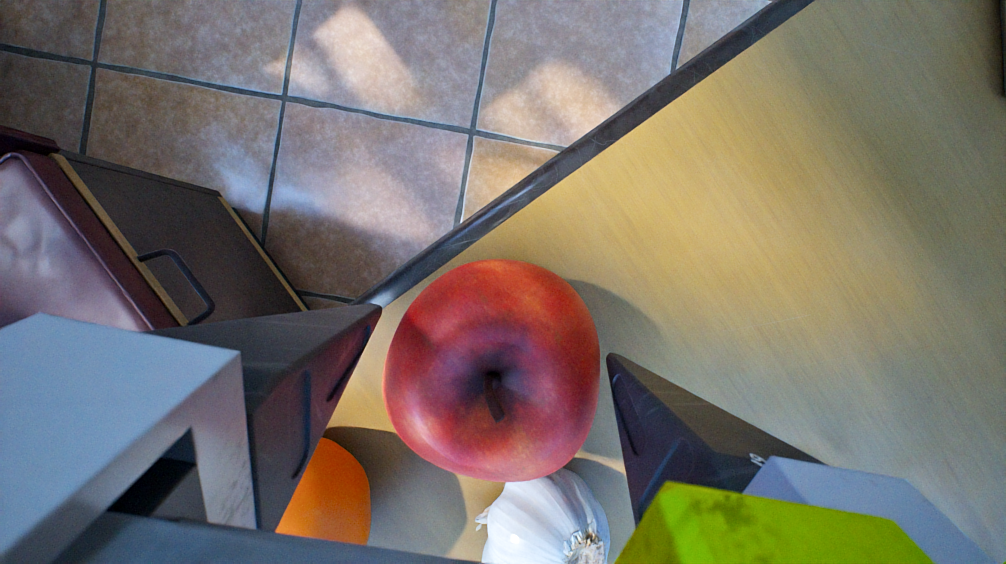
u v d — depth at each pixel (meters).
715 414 0.080
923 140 0.155
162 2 0.826
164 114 0.837
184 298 0.512
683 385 0.157
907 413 0.160
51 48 0.824
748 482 0.057
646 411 0.084
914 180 0.156
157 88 0.834
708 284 0.155
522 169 0.863
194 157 0.843
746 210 0.154
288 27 0.835
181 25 0.829
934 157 0.155
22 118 0.829
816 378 0.158
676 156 0.153
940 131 0.155
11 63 0.823
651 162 0.152
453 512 0.157
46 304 0.421
